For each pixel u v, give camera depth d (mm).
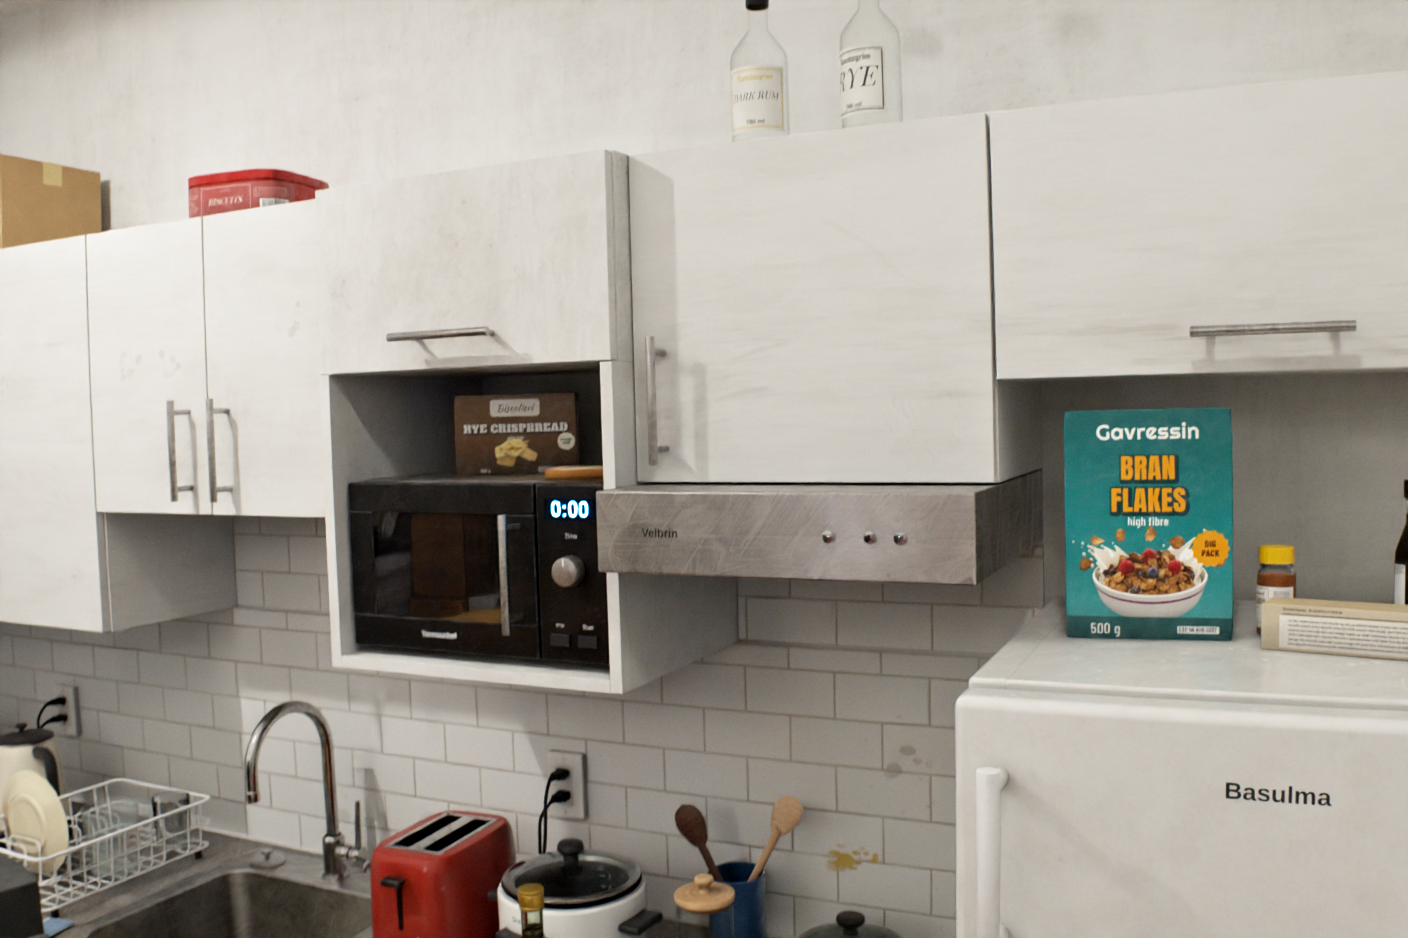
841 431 1490
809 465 1509
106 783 2397
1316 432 1559
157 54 2421
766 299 1522
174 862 2265
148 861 2268
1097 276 1352
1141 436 1329
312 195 2080
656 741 1989
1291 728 1006
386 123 2173
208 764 2441
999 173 1392
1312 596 1571
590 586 1613
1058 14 1670
